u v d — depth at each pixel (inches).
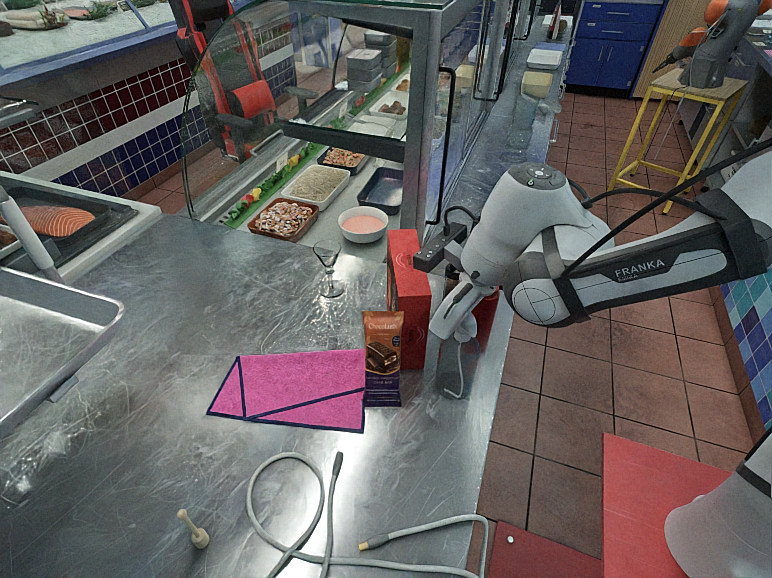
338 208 57.85
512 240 23.33
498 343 39.03
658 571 29.30
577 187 22.67
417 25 32.46
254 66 109.71
